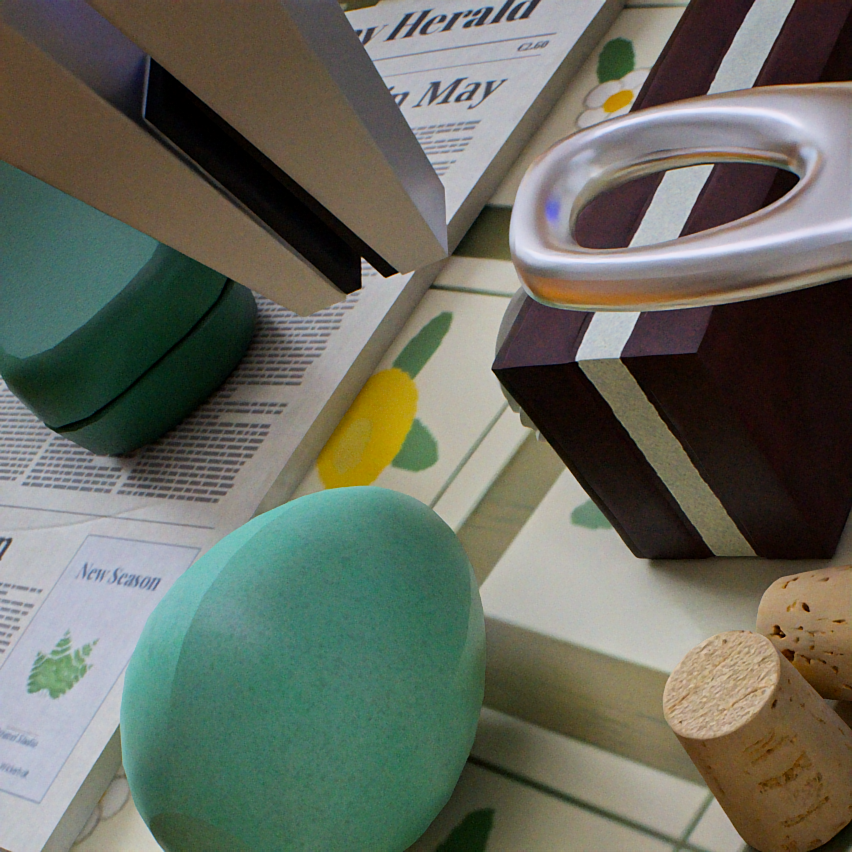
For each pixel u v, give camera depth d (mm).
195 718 281
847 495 308
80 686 394
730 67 312
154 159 153
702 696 264
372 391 409
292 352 426
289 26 139
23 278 444
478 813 317
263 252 167
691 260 171
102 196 157
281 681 280
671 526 316
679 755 303
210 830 284
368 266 431
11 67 139
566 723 321
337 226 165
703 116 185
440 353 404
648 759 306
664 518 314
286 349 428
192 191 157
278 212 163
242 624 283
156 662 288
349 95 149
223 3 136
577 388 291
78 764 378
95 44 145
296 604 284
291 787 281
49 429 472
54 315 419
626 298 175
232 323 423
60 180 154
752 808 269
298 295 174
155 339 412
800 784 266
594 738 315
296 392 415
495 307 403
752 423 284
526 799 313
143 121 150
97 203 157
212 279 415
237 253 167
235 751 279
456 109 455
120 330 407
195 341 417
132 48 151
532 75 445
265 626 282
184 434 431
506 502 364
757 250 169
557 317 294
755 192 286
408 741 288
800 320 293
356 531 297
